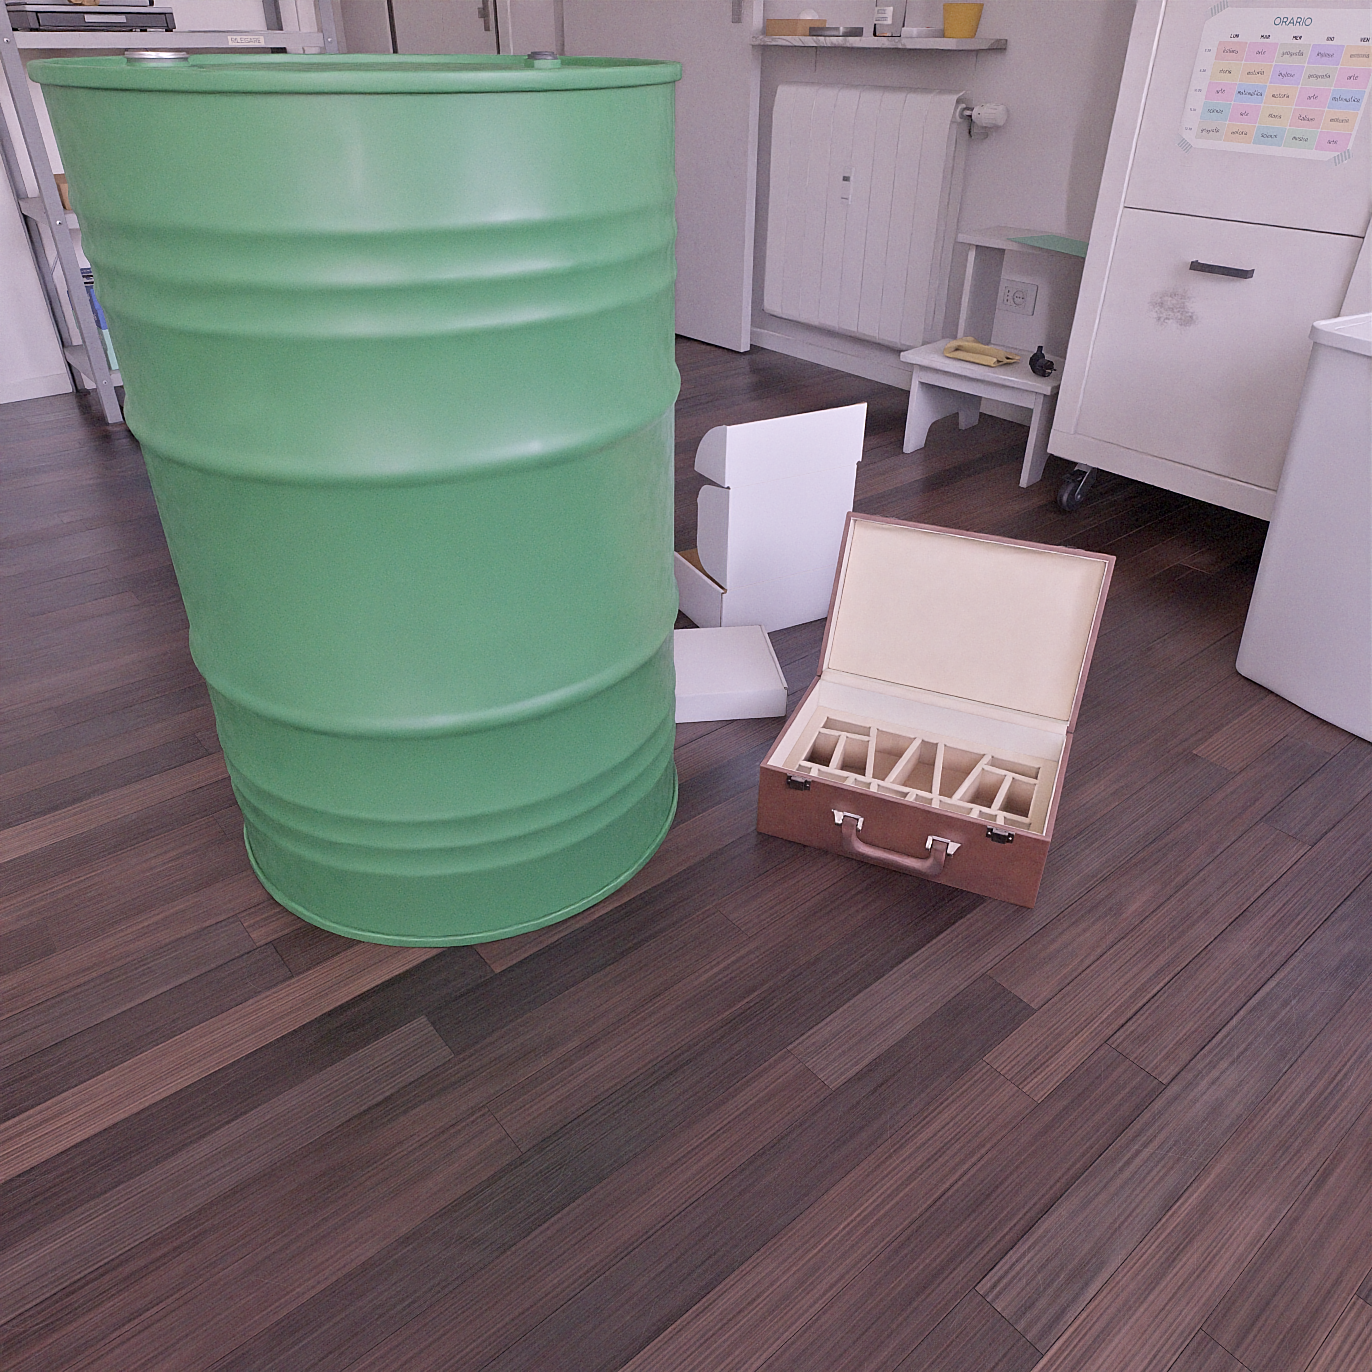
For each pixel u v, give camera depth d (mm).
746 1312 881
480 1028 1129
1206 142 1852
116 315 933
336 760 1098
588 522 1040
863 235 2936
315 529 954
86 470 2530
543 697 1097
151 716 1633
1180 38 1829
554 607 1056
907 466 2589
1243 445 1977
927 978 1192
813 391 3120
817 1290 897
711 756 1553
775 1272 909
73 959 1208
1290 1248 930
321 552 966
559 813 1189
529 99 822
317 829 1164
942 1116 1041
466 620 1017
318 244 822
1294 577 1612
